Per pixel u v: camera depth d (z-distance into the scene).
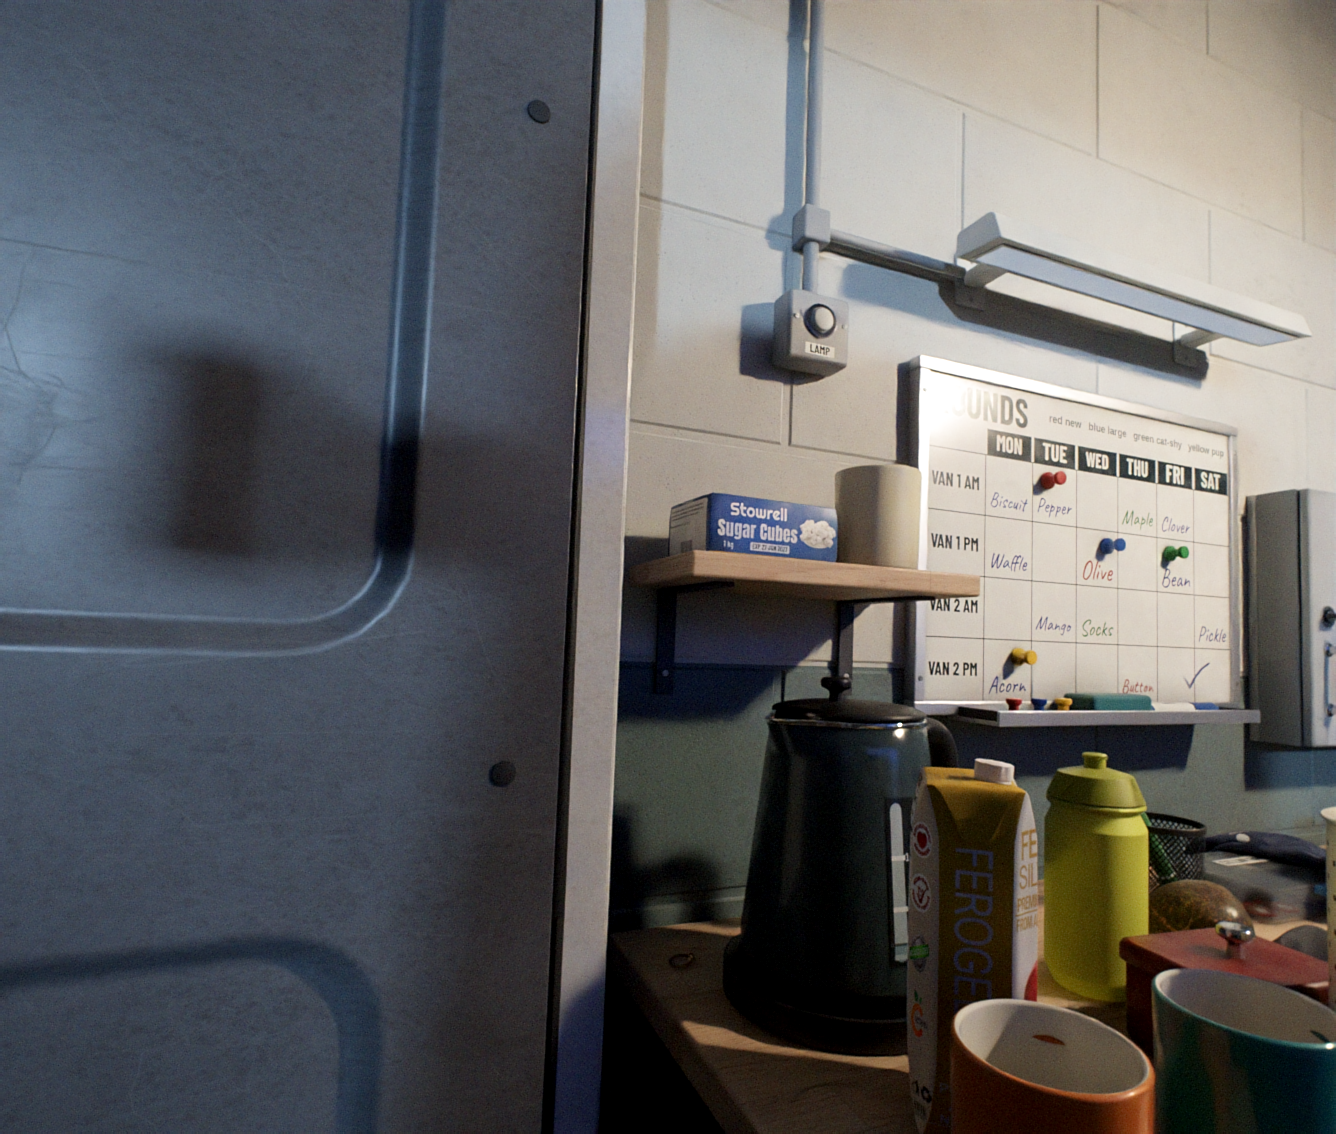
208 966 0.353
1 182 0.336
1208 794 1.001
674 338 0.726
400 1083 0.376
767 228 0.773
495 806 0.401
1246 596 1.053
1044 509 0.887
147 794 0.339
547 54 0.432
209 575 0.361
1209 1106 0.343
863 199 0.823
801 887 0.515
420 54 0.411
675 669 0.710
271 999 0.363
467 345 0.406
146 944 0.336
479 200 0.412
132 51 0.358
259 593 0.369
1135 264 0.826
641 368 0.711
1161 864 0.748
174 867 0.342
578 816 0.431
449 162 0.407
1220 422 1.048
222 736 0.352
